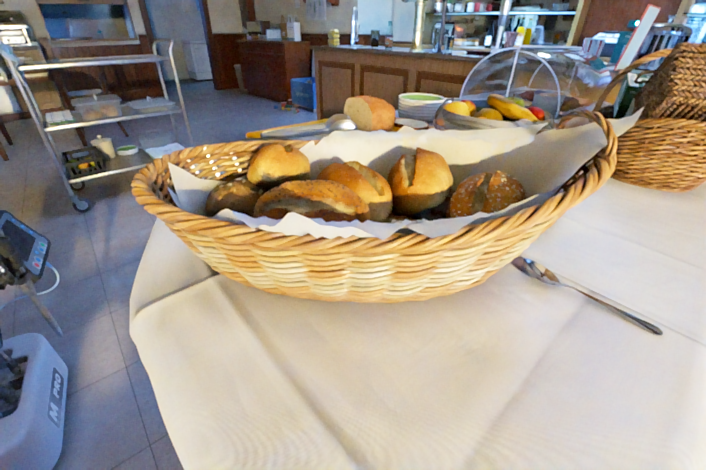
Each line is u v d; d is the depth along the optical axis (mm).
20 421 732
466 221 235
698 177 546
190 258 386
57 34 7278
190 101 5261
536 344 286
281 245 244
